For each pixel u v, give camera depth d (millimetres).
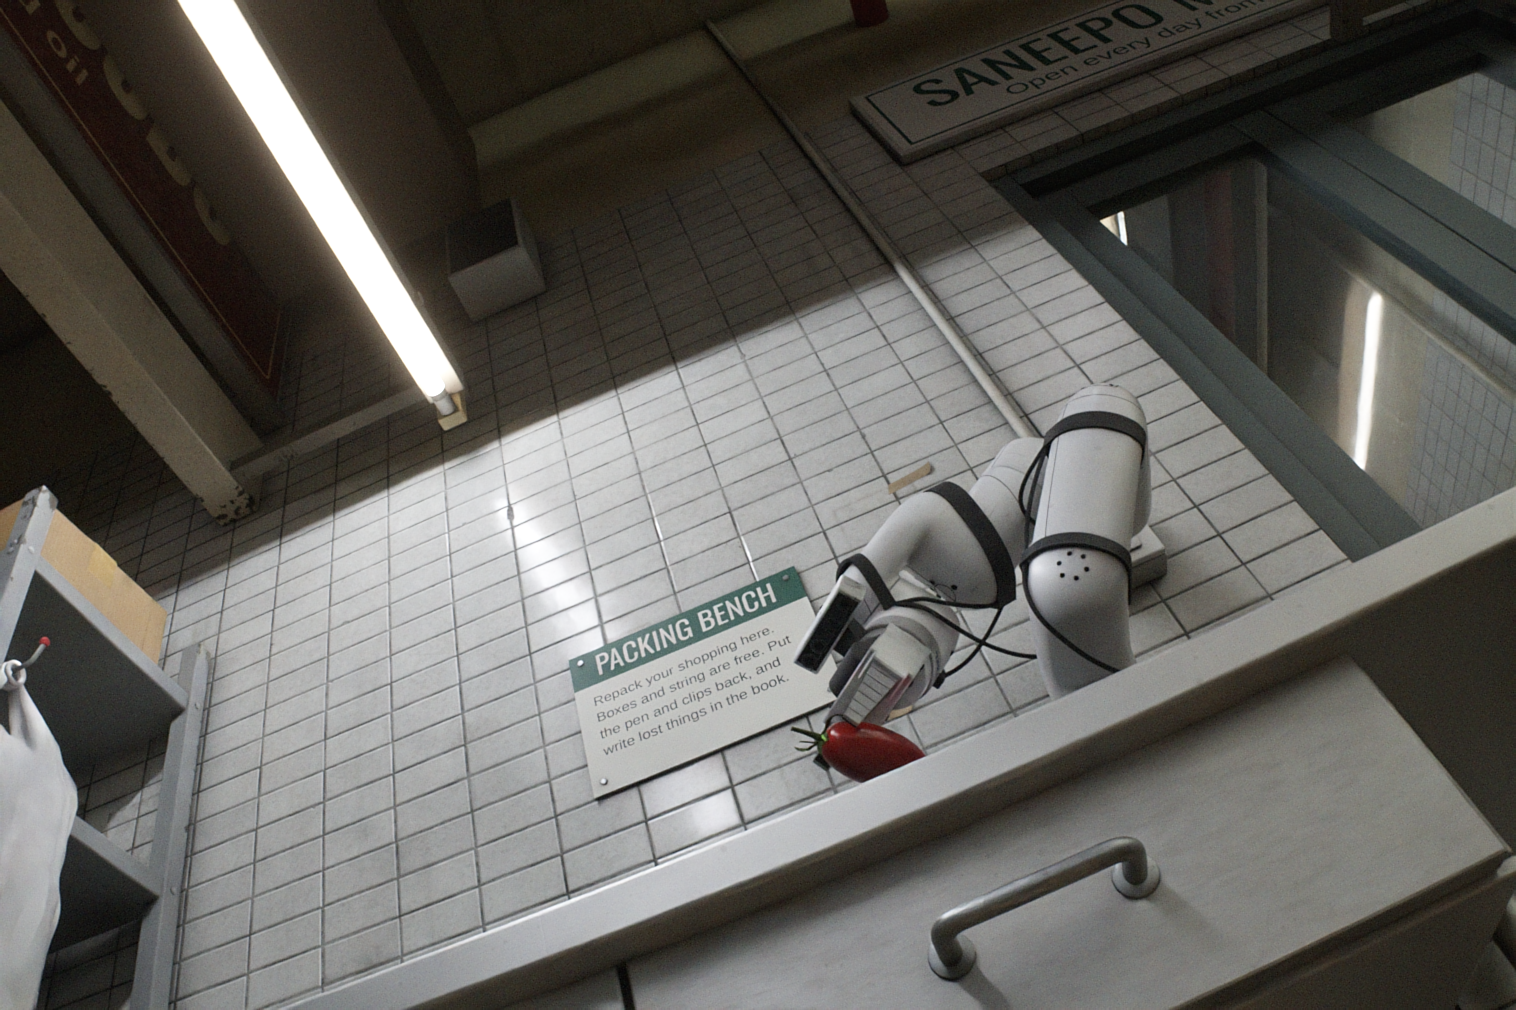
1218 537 1198
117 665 1377
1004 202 1777
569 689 1331
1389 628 520
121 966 1230
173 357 1711
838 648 967
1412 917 445
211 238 1949
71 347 1543
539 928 521
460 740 1325
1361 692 504
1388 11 1867
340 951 1161
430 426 1823
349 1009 518
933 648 954
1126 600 864
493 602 1478
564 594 1448
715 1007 496
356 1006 518
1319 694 511
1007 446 1108
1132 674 522
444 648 1445
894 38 2355
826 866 513
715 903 510
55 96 1544
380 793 1303
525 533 1557
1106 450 923
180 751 1401
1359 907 438
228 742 1444
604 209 2178
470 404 1831
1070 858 456
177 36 1801
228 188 1996
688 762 1204
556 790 1231
